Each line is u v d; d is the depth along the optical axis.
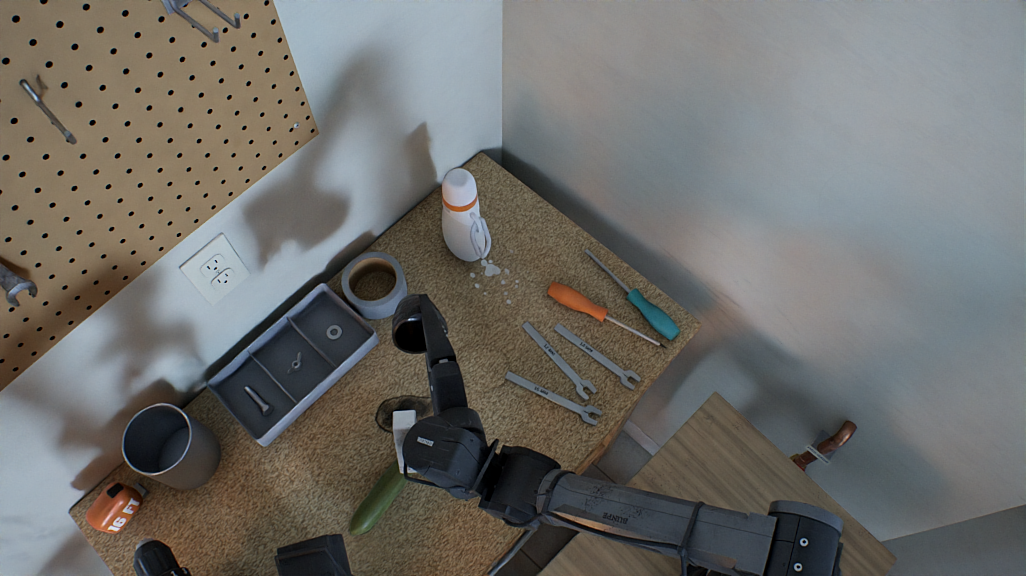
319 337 1.103
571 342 1.111
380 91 0.940
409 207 1.215
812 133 0.779
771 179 0.879
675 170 1.009
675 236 1.127
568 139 1.156
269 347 1.094
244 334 1.065
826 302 0.964
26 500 0.888
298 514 0.985
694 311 1.247
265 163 0.821
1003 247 0.689
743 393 1.325
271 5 0.674
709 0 0.753
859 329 0.951
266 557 0.958
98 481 0.998
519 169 1.353
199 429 0.955
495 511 0.691
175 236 0.779
